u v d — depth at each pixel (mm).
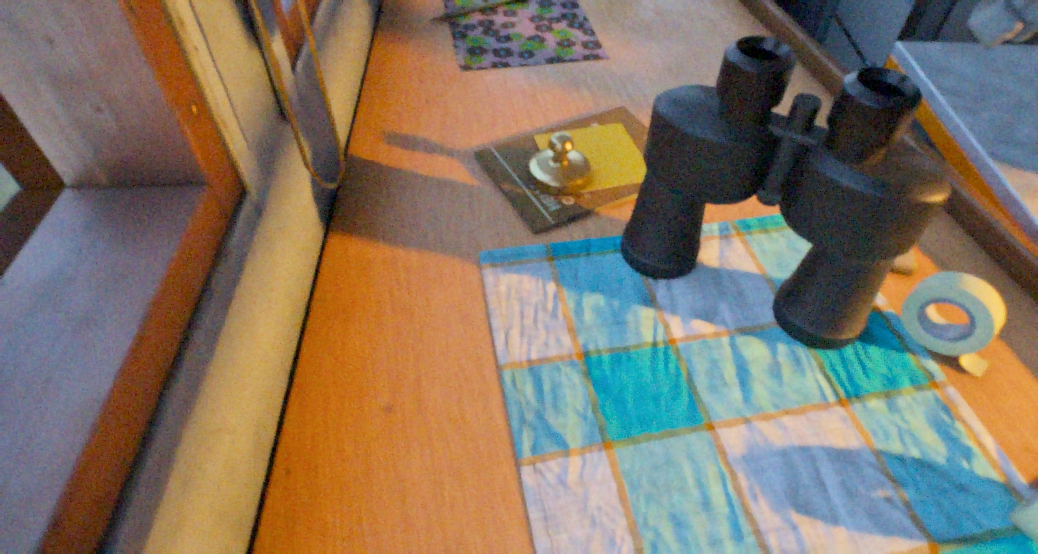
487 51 698
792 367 412
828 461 367
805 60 677
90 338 229
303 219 447
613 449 370
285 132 415
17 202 280
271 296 380
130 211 277
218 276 290
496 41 715
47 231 267
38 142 270
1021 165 573
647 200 426
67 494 190
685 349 421
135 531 219
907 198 325
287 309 407
